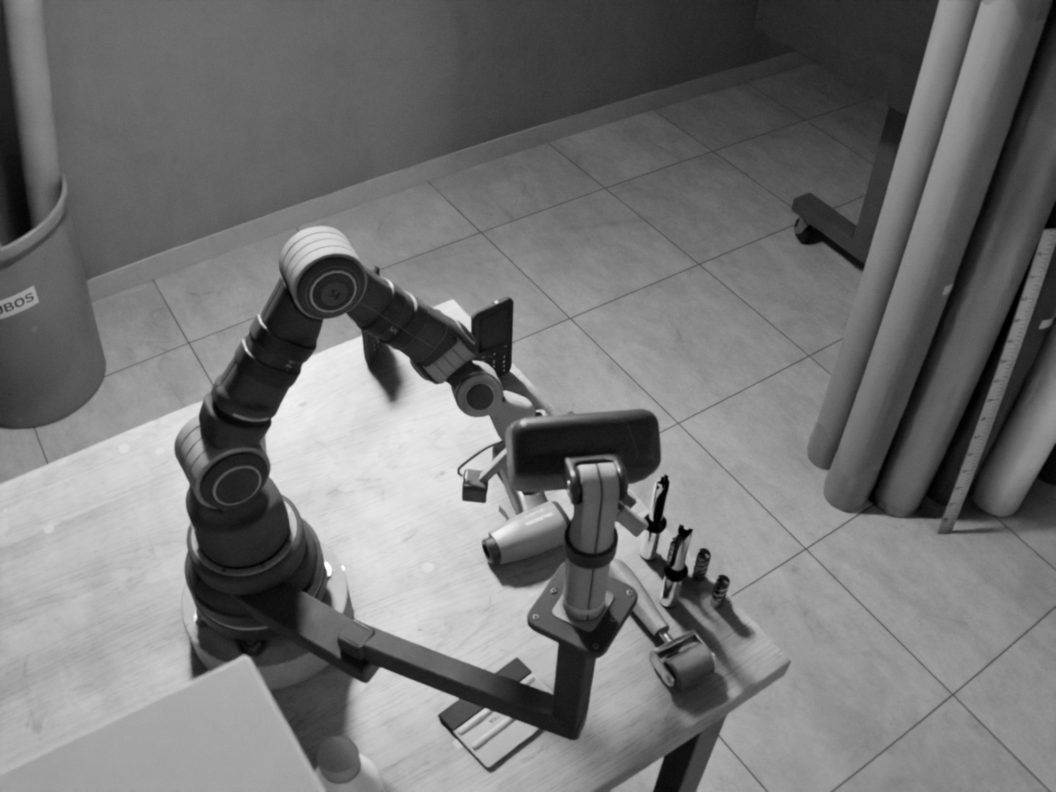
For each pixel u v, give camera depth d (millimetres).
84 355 2347
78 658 966
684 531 967
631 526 933
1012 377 1985
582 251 2917
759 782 1791
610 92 3366
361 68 2757
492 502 1139
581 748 927
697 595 1057
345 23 2637
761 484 2315
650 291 2799
